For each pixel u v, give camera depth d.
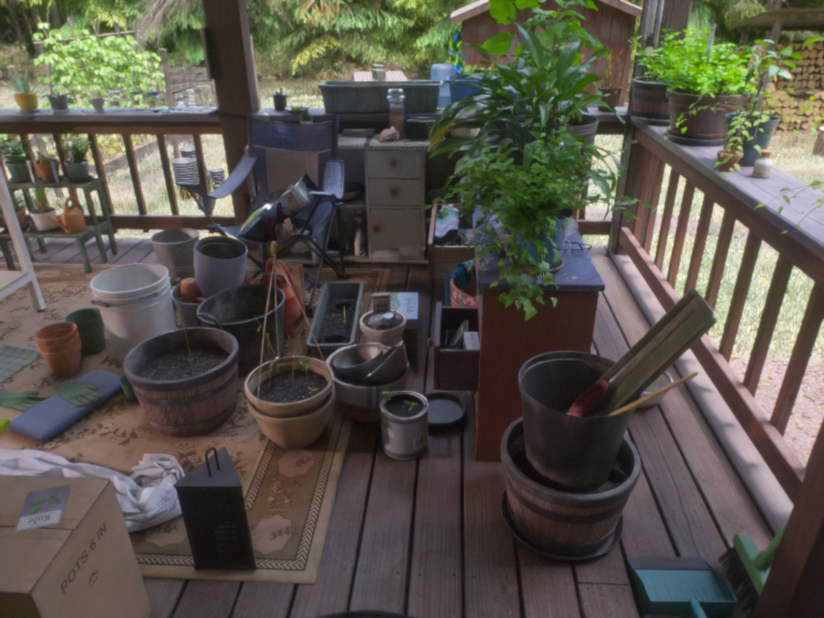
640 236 3.498
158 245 3.122
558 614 1.495
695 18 15.796
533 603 1.523
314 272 3.376
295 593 1.593
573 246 1.910
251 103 3.328
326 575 1.606
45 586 1.110
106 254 3.679
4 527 1.203
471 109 1.772
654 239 6.272
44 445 2.082
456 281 2.329
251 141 3.084
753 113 2.025
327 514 1.787
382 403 2.004
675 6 2.959
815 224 1.638
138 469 1.918
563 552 1.633
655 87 2.828
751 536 1.702
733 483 1.887
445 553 1.664
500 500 1.836
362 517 1.789
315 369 2.133
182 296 2.752
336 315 2.736
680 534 1.712
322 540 1.702
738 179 2.046
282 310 2.477
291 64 18.961
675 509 1.795
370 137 3.287
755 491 1.856
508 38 2.674
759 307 4.853
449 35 16.881
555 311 1.722
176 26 20.867
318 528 1.740
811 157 9.513
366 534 1.727
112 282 2.576
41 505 1.252
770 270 5.472
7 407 2.282
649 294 3.089
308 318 2.889
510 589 1.560
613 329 2.769
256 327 2.348
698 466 1.957
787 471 1.717
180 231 3.324
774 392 3.851
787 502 1.814
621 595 1.540
